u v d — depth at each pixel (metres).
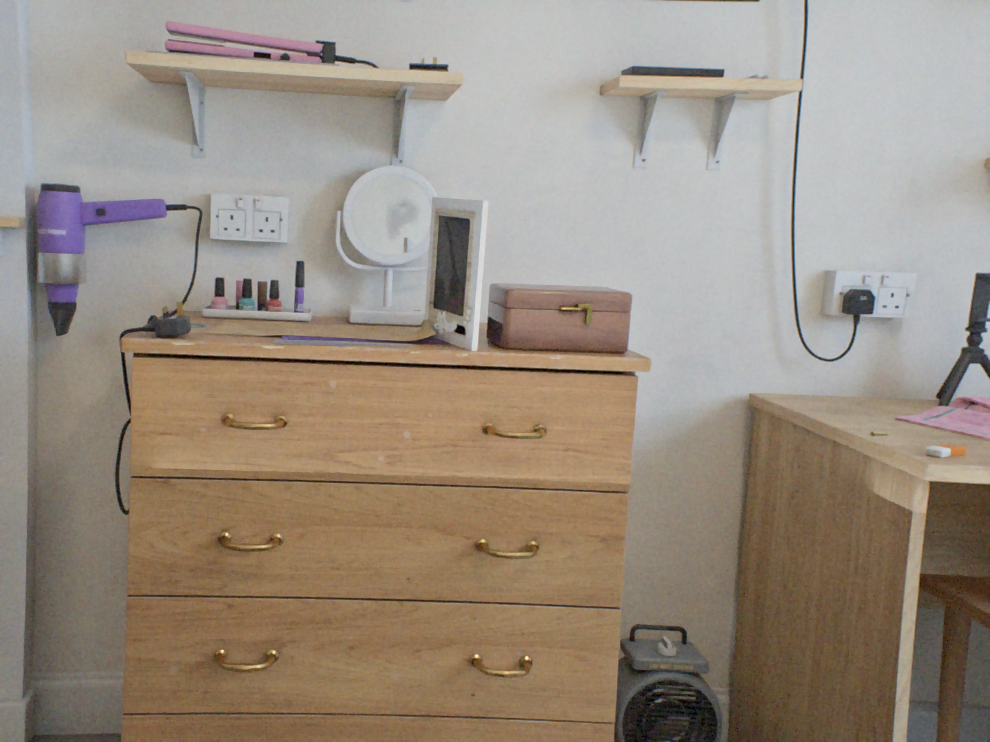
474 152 1.876
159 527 1.489
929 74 1.899
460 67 1.852
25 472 1.864
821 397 1.937
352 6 1.826
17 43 1.752
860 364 1.976
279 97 1.843
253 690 1.535
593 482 1.513
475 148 1.875
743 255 1.932
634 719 2.048
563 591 1.537
